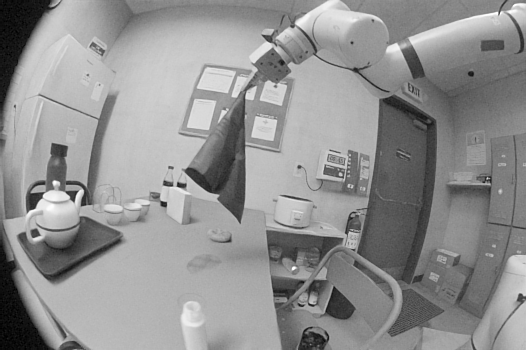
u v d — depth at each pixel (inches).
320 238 51.54
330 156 48.24
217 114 46.23
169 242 15.63
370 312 14.02
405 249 65.21
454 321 27.82
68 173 21.28
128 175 40.40
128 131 40.22
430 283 54.57
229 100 46.89
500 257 25.84
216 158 13.40
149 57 40.70
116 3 21.01
